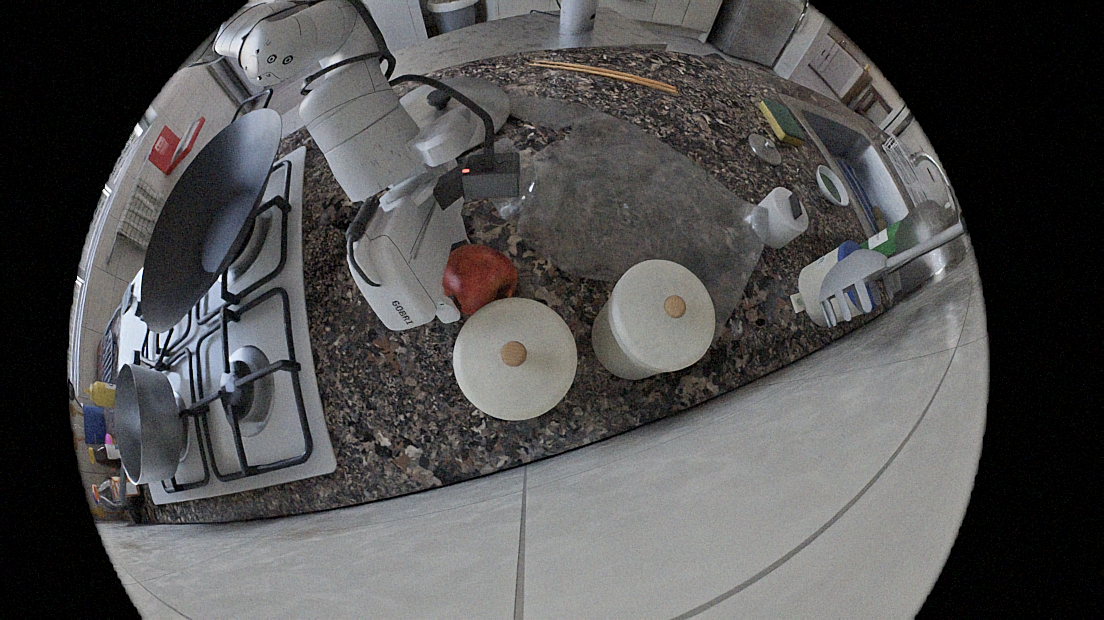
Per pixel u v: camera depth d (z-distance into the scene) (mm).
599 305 393
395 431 378
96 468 270
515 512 199
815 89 1559
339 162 210
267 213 401
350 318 392
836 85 1437
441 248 291
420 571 133
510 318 273
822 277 339
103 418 358
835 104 472
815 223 411
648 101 430
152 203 663
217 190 342
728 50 1429
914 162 219
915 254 91
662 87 428
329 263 400
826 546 52
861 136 474
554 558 118
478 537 168
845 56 814
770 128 433
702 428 255
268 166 315
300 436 371
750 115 435
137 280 409
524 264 398
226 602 85
